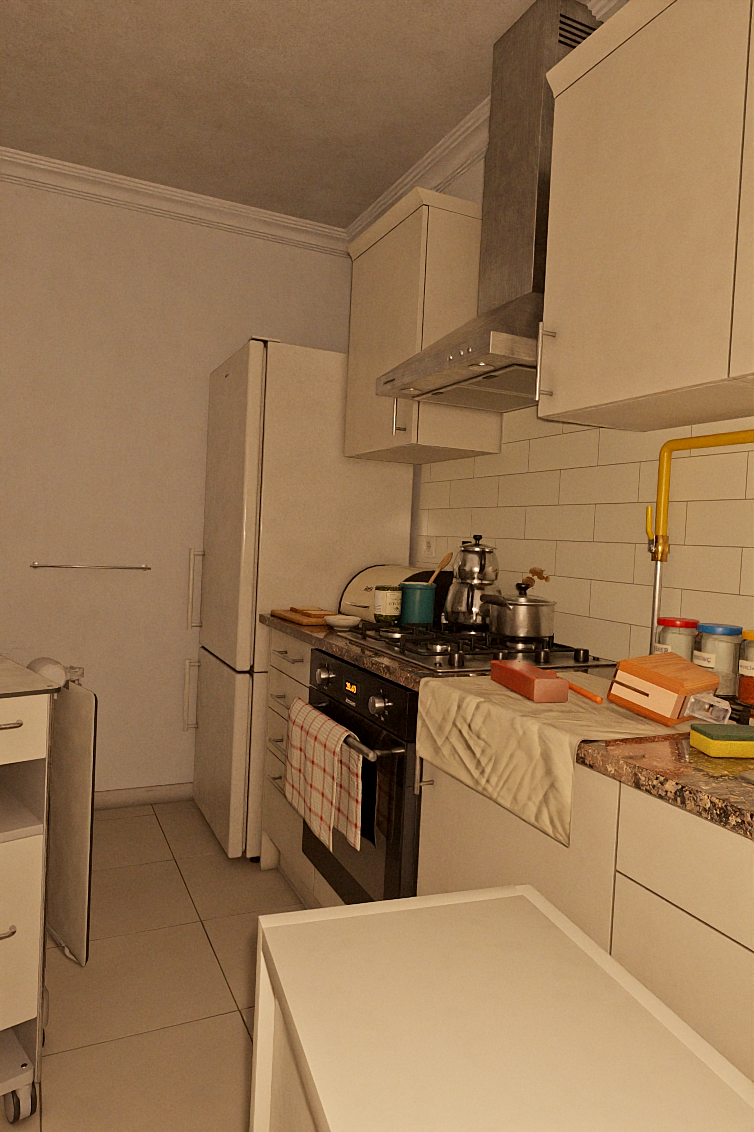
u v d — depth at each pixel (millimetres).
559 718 1208
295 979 712
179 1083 1583
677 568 1687
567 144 1583
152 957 2041
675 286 1303
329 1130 536
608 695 1226
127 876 2507
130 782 3142
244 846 2615
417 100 2323
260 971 805
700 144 1263
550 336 1616
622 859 1040
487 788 1267
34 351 2906
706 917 910
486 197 2038
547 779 1122
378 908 856
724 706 1176
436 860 1503
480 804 1365
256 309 3276
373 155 2670
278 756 2452
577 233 1545
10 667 1593
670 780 917
